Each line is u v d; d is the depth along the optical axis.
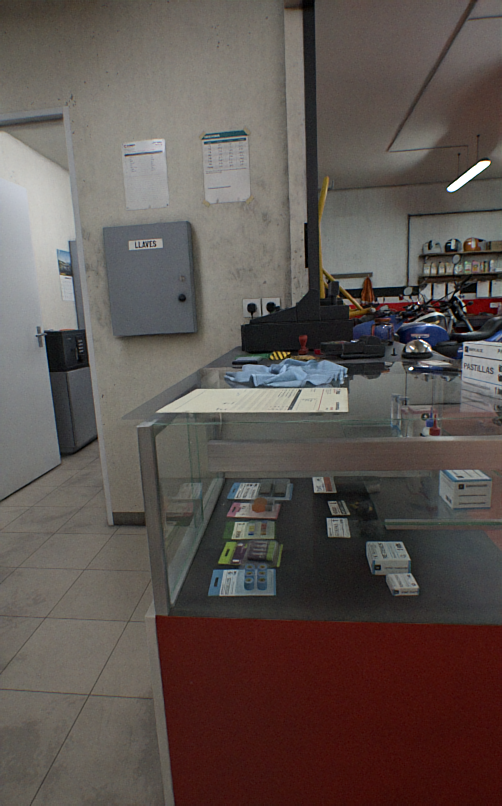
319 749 0.743
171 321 2.097
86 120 2.035
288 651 0.712
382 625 0.684
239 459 0.634
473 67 4.183
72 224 4.534
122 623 1.634
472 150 6.479
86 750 1.149
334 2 3.208
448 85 4.512
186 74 1.951
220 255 2.088
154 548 0.702
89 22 1.952
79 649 1.512
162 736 0.776
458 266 8.203
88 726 1.219
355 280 8.583
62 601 1.779
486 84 4.523
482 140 6.093
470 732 0.705
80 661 1.457
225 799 0.786
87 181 2.088
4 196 2.903
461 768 0.720
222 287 2.116
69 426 3.724
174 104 1.980
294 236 1.941
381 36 3.641
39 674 1.409
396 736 0.721
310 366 1.058
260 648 0.716
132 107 2.002
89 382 4.012
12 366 2.961
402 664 0.694
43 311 3.975
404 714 0.711
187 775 0.785
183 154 2.018
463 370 0.765
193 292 2.100
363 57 3.939
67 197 4.441
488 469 0.598
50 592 1.842
